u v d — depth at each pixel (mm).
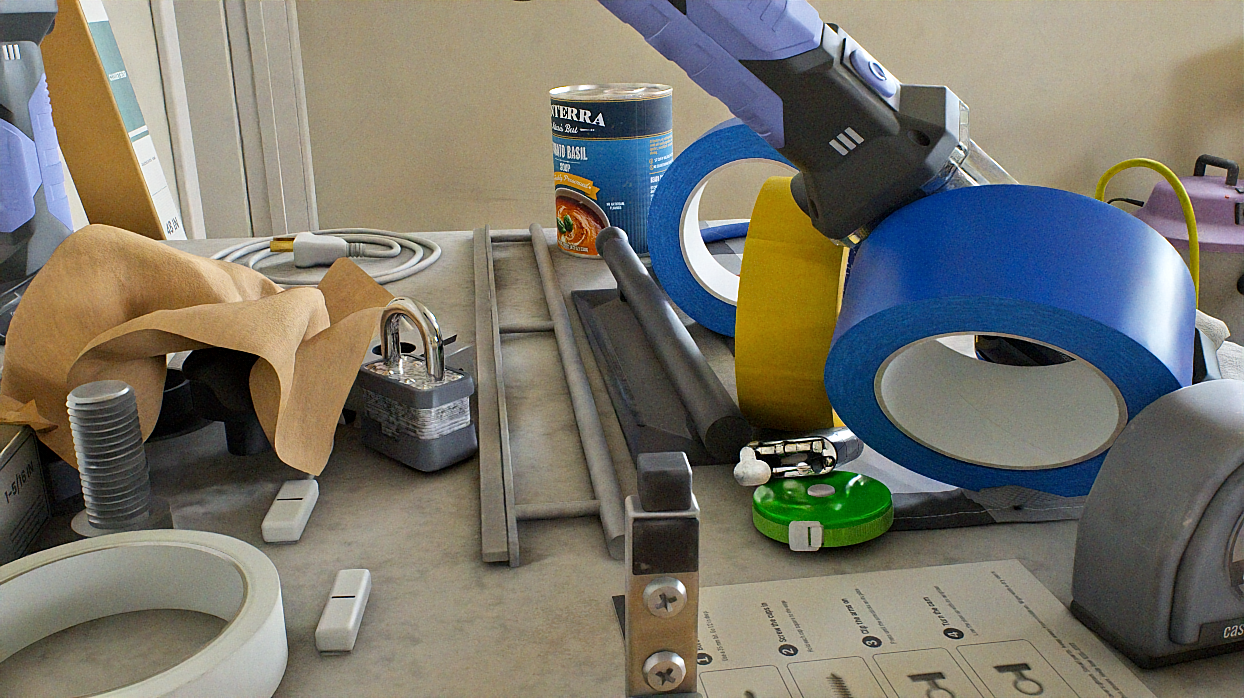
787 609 338
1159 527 297
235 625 293
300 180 2384
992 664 311
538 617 336
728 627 329
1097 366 334
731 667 310
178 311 377
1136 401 341
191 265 442
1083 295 321
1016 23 2558
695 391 441
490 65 2437
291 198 2394
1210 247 2318
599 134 732
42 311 415
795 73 352
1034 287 322
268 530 378
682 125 2536
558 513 390
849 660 313
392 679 307
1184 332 339
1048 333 329
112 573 335
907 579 354
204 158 2304
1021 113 2632
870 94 359
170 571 338
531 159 2517
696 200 598
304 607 343
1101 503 317
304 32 2365
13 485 367
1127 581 307
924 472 414
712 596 345
